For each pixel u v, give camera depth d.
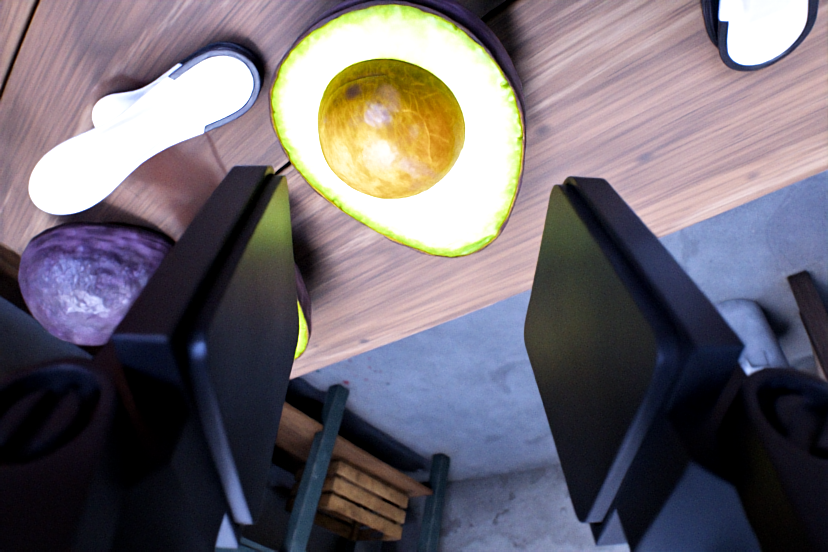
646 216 0.186
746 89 0.143
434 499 2.082
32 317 1.649
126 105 0.183
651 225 0.189
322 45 0.125
